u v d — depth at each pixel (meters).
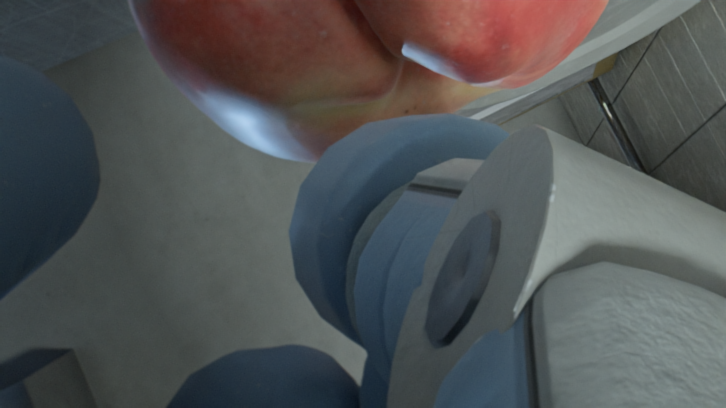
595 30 1.075
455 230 0.083
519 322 0.067
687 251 0.073
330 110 0.227
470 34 0.213
